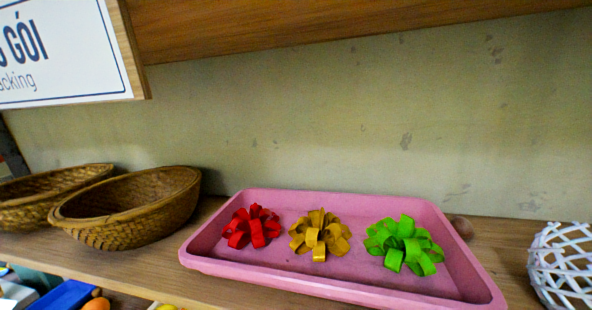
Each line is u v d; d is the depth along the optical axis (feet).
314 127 1.243
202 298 0.790
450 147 1.087
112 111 1.626
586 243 0.911
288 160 1.362
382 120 1.131
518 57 0.903
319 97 1.178
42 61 0.579
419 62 1.002
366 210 1.193
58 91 0.601
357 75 1.091
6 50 0.602
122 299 2.300
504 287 0.748
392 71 1.043
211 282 0.856
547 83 0.906
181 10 0.560
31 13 0.534
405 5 0.643
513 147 1.015
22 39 0.572
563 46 0.855
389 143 1.161
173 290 0.832
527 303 0.690
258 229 0.987
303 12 0.639
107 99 0.562
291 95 1.216
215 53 1.147
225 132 1.418
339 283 0.668
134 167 1.770
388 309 0.685
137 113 1.566
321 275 0.839
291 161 1.359
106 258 1.033
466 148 1.069
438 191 1.177
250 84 1.260
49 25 0.532
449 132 1.066
